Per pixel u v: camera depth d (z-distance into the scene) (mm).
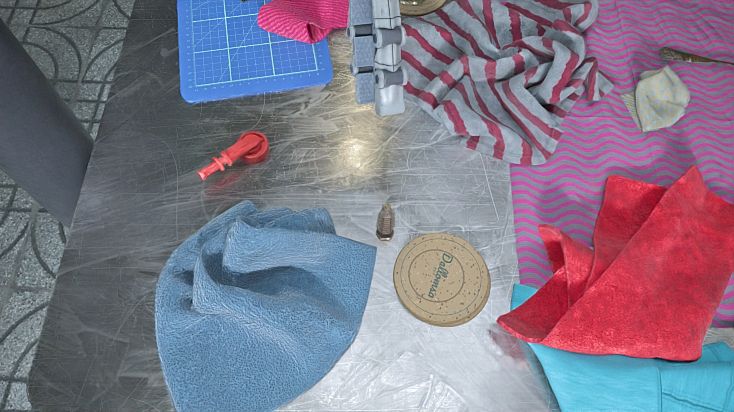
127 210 583
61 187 777
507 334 530
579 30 677
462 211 587
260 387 501
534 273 556
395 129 632
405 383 509
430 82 637
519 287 546
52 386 504
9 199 1414
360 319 529
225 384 500
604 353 493
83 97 1557
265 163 610
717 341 529
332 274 550
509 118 632
